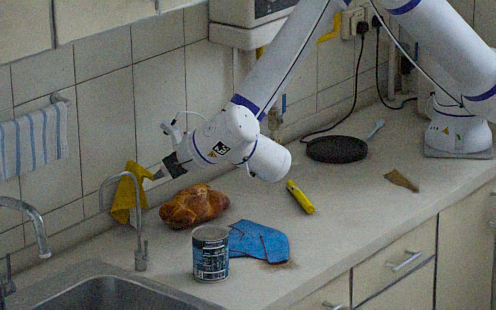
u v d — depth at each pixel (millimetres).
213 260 3158
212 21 3620
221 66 3717
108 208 3468
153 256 3315
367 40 4289
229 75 3755
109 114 3396
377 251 3464
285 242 3348
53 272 3238
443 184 3726
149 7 2941
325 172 3815
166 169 3355
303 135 4085
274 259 3283
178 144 3342
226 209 3579
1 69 3069
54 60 3198
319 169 3836
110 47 3342
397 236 3489
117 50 3365
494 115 3721
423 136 4076
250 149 3281
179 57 3564
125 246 3370
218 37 3611
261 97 3436
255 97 3433
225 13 3569
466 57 3574
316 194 3668
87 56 3284
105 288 3230
